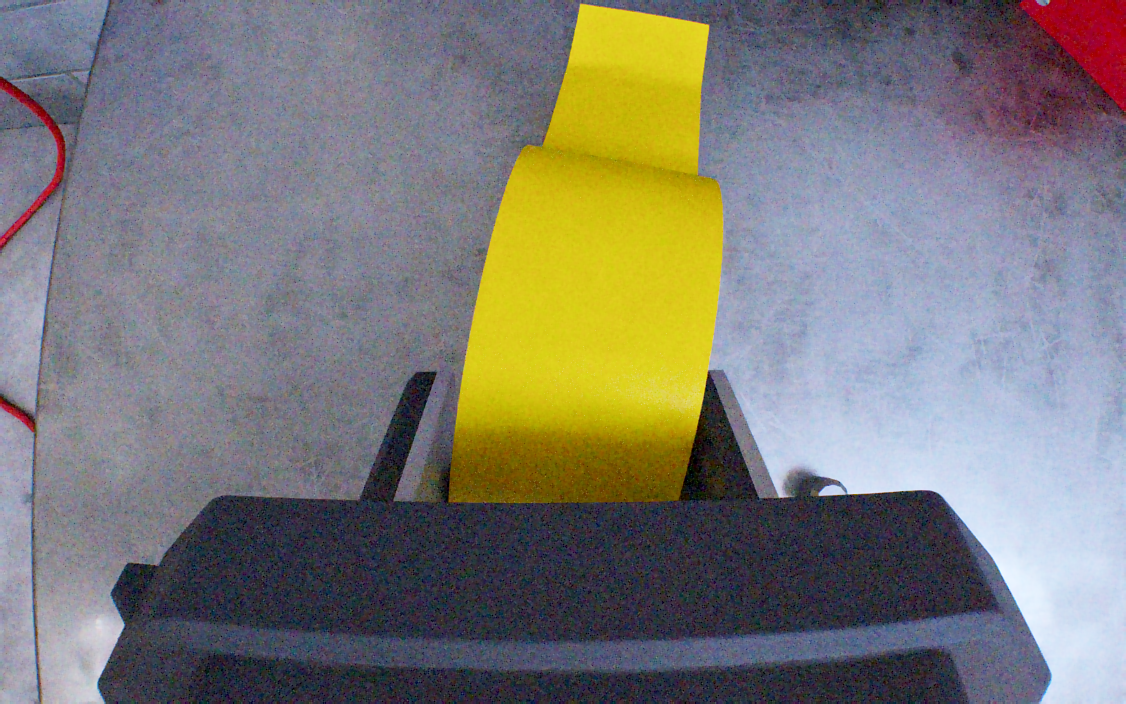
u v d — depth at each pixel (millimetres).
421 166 219
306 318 216
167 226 219
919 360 211
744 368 212
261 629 77
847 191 216
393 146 220
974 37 220
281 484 211
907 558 83
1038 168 216
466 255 216
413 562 86
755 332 213
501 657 76
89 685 206
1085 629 201
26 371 1133
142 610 87
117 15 228
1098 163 216
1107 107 218
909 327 212
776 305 213
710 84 220
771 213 216
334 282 216
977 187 215
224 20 226
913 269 213
